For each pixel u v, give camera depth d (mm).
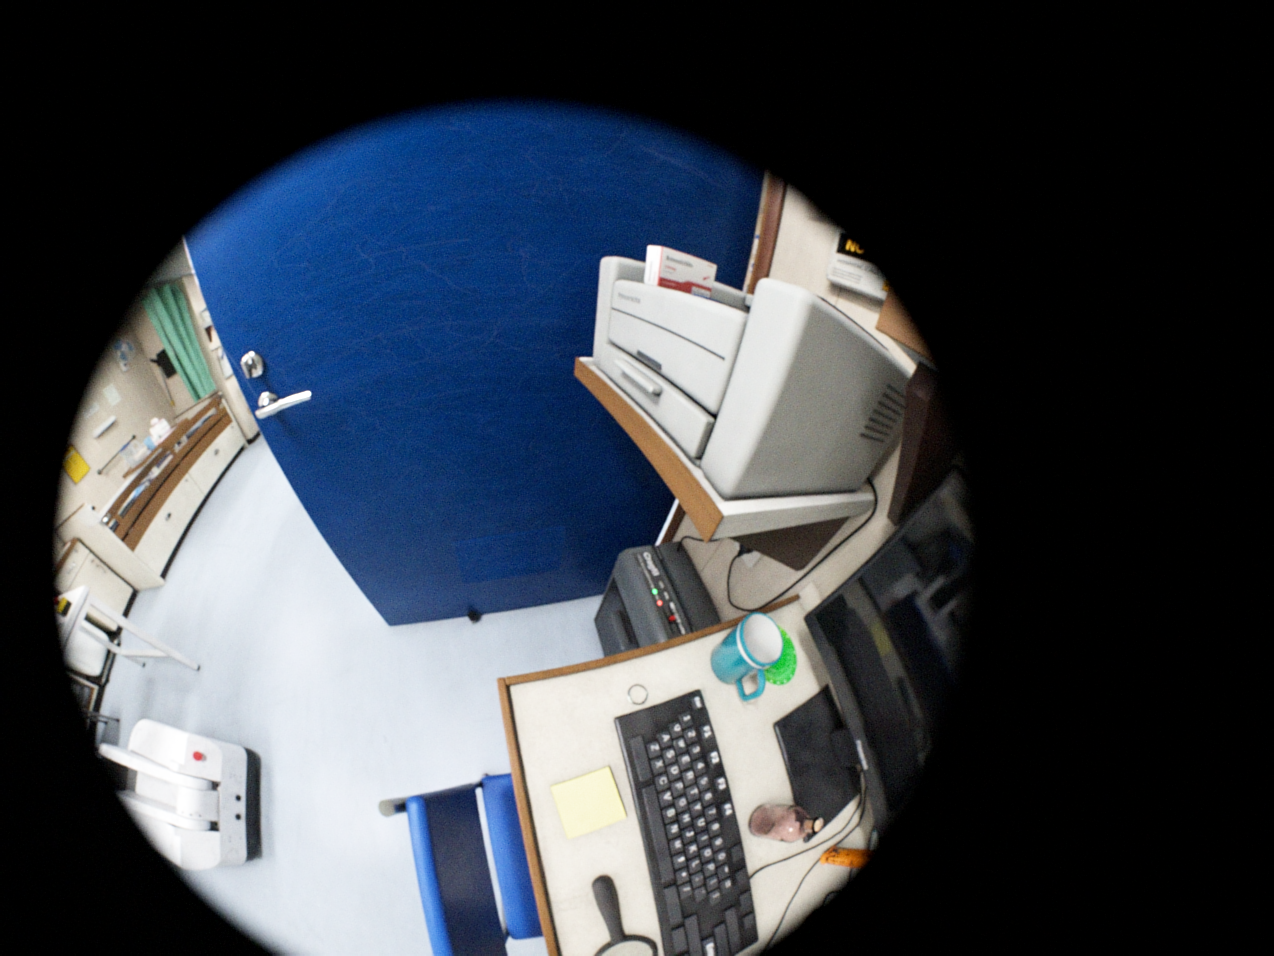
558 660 1159
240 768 684
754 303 125
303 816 717
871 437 175
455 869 231
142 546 1176
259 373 383
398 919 511
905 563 154
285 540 1594
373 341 423
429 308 399
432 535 860
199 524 1790
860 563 299
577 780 303
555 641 1208
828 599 277
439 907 167
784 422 165
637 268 276
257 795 725
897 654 159
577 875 230
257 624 1235
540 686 391
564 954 156
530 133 159
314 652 1165
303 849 628
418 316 407
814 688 332
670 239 308
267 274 251
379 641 1211
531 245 330
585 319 453
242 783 659
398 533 828
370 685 1091
